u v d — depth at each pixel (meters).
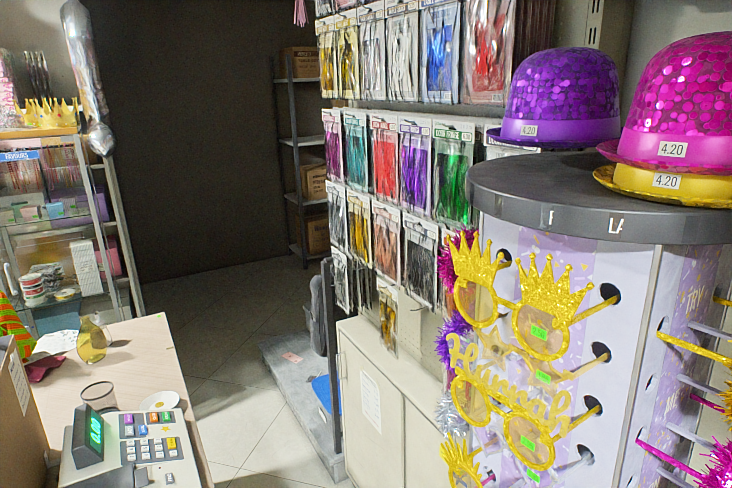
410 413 1.510
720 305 0.567
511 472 0.653
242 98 4.463
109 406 1.298
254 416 2.670
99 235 2.113
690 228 0.396
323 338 2.042
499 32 0.849
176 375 1.519
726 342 0.804
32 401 1.158
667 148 0.409
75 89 2.588
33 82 2.315
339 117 1.518
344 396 1.990
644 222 0.403
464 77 0.964
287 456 2.376
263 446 2.447
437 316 1.447
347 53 1.374
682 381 0.536
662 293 0.456
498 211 0.490
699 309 0.527
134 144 4.147
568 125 0.552
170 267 4.589
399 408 1.538
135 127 4.114
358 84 1.365
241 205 4.745
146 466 1.068
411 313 1.586
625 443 0.497
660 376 0.511
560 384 0.551
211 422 2.635
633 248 0.446
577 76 0.542
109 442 1.109
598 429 0.522
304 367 2.855
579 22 0.848
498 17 0.849
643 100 0.433
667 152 0.409
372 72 1.269
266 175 4.779
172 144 4.290
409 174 1.209
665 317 0.485
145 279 4.510
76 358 1.637
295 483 2.215
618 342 0.480
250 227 4.854
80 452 1.022
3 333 1.515
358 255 1.584
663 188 0.419
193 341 3.473
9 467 0.909
